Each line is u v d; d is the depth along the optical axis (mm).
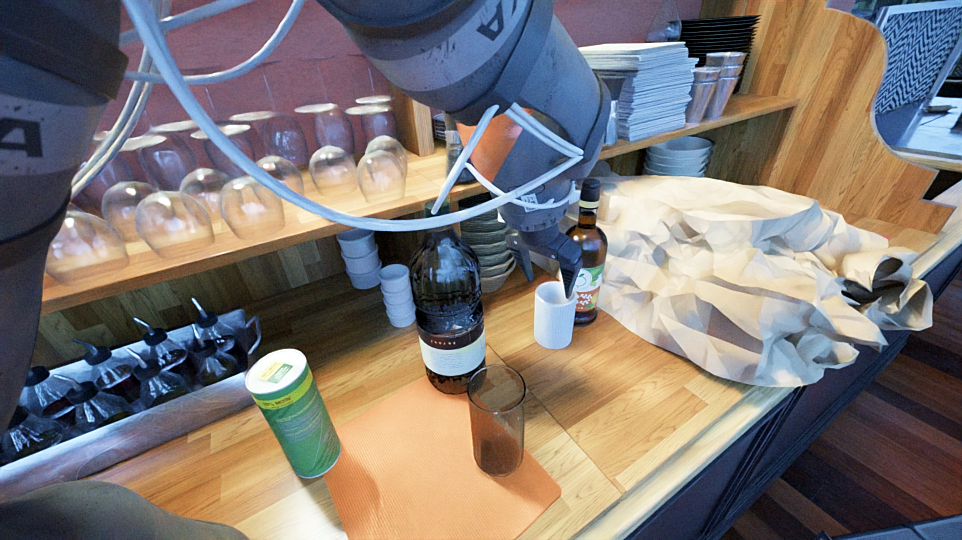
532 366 652
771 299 502
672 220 670
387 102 843
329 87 772
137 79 227
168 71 167
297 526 459
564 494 471
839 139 1034
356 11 213
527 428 552
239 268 823
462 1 211
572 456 512
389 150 861
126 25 592
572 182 482
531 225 479
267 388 419
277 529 458
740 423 563
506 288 852
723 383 599
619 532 454
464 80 267
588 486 478
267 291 877
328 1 222
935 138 2257
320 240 889
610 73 790
